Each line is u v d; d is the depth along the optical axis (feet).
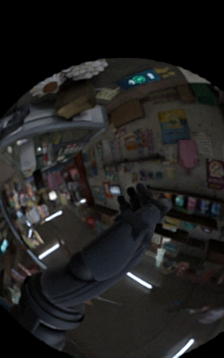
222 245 2.384
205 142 1.650
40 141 1.671
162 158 3.170
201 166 2.259
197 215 3.150
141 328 1.616
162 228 4.563
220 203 1.981
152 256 5.391
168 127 2.220
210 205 2.590
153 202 0.270
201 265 3.351
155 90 1.032
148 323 1.847
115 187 5.599
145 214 0.228
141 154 3.609
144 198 0.385
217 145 1.366
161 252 3.696
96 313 2.540
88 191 8.416
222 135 0.960
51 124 0.425
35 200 7.761
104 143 4.651
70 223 11.795
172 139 2.444
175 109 1.489
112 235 0.179
